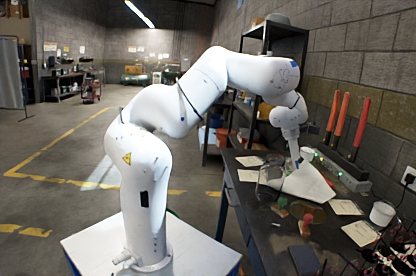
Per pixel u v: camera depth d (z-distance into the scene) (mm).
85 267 391
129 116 431
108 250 455
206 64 403
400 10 759
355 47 1079
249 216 683
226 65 471
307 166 895
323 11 1375
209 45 10896
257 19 2032
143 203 368
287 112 739
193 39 10767
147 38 10427
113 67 10680
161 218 410
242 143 2466
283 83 464
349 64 1146
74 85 7063
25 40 4760
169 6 9975
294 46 1878
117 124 412
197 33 10680
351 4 1070
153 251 419
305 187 836
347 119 1176
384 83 880
